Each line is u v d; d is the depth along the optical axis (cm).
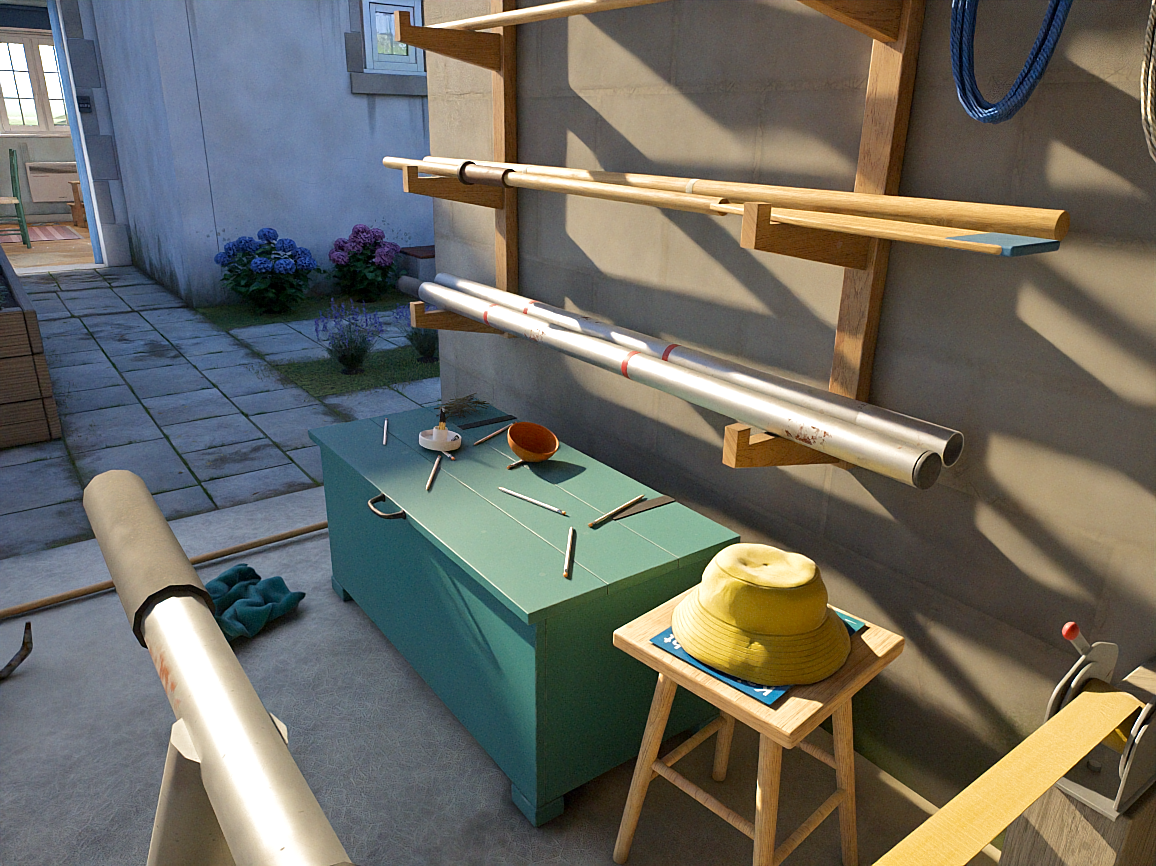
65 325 503.7
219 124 531.7
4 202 770.6
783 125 154.2
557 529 159.6
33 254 759.1
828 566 166.1
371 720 176.0
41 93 964.4
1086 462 122.2
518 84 220.3
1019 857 103.3
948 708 149.8
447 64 247.9
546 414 241.1
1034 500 129.6
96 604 216.1
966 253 130.8
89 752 165.7
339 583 220.3
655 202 152.1
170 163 530.0
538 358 238.7
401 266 605.3
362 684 187.2
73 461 304.6
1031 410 127.3
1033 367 125.8
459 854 144.1
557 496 173.8
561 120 208.3
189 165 528.5
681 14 169.2
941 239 104.5
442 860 142.9
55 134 983.5
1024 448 129.3
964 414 136.3
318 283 599.2
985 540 137.6
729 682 115.7
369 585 200.2
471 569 145.9
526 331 196.0
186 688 30.6
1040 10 115.5
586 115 200.0
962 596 143.1
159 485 286.8
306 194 576.1
